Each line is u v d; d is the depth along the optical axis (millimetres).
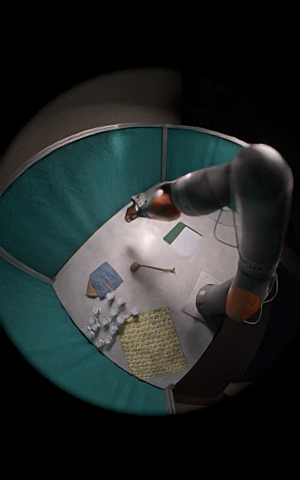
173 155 1097
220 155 772
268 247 128
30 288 349
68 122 255
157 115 723
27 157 191
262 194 85
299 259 1300
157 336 506
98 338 474
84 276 721
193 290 654
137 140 740
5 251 222
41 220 456
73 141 356
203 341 458
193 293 643
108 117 436
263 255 150
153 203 431
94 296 632
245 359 549
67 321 470
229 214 1081
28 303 256
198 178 226
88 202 745
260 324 851
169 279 718
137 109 524
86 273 735
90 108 274
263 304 1040
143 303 631
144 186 1244
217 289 471
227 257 787
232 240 880
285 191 56
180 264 776
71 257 809
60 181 457
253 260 183
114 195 943
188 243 868
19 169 157
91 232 916
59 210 556
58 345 220
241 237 203
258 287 187
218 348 830
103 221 992
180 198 282
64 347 241
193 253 819
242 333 872
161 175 1413
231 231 940
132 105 457
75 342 341
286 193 55
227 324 1021
